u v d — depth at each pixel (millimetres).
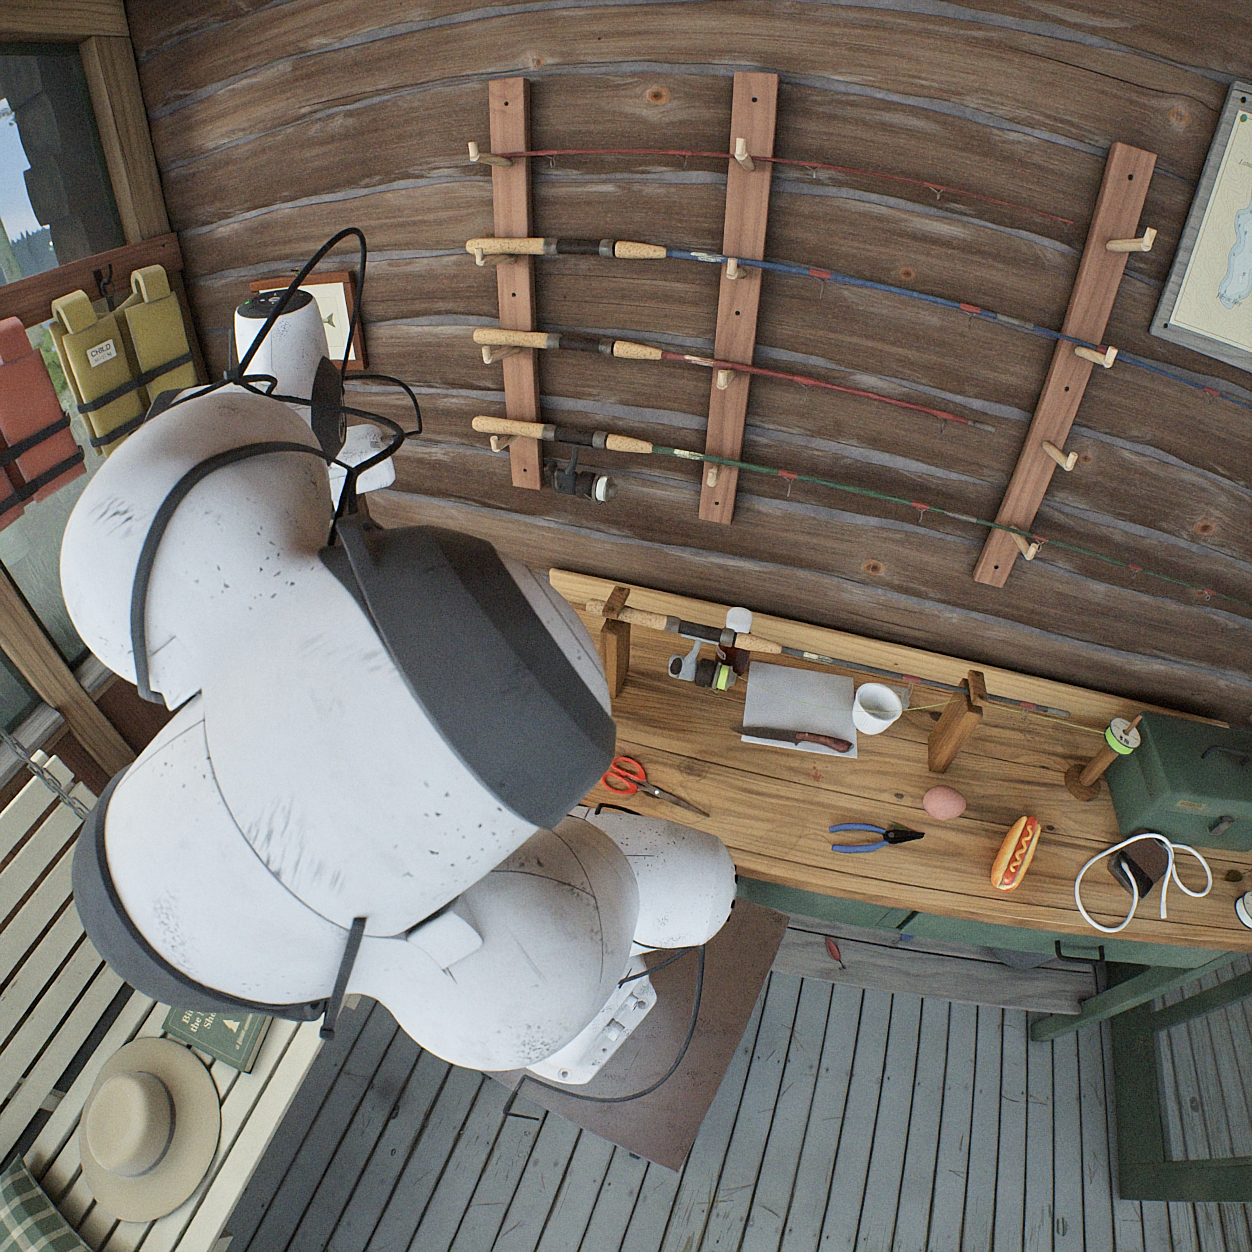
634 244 773
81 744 1113
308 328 432
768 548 1096
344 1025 1229
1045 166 543
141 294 944
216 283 1065
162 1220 565
